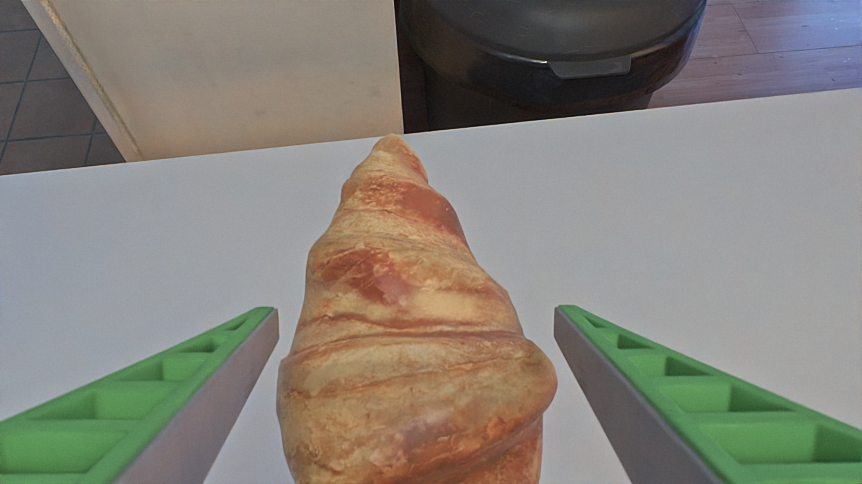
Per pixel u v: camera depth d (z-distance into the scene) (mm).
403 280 144
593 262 499
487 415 130
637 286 487
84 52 621
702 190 534
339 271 147
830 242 506
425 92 1485
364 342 137
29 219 527
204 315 478
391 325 140
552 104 748
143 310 481
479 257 502
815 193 531
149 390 97
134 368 107
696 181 539
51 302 486
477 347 137
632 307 478
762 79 1605
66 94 1606
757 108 582
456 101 855
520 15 694
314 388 134
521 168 549
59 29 561
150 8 588
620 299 481
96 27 599
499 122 831
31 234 519
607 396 111
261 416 438
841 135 564
